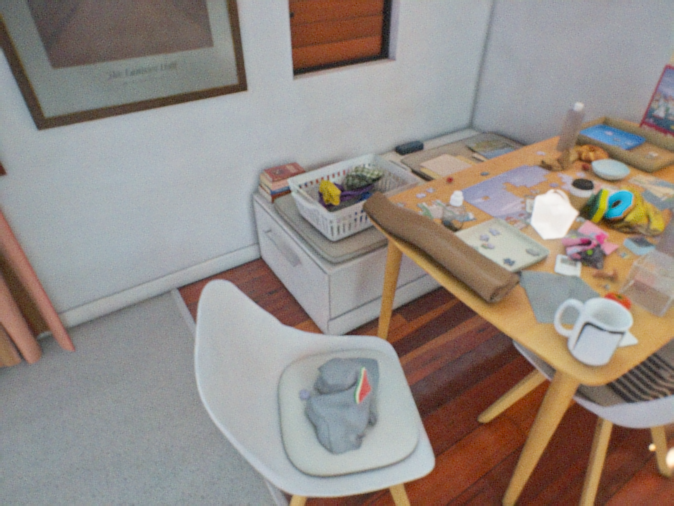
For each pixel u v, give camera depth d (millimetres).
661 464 1444
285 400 1167
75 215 1781
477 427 1608
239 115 1942
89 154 1692
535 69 2323
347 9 2048
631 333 987
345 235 1779
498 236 1281
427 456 1072
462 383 1759
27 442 1572
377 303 1988
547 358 933
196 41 1678
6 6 1338
